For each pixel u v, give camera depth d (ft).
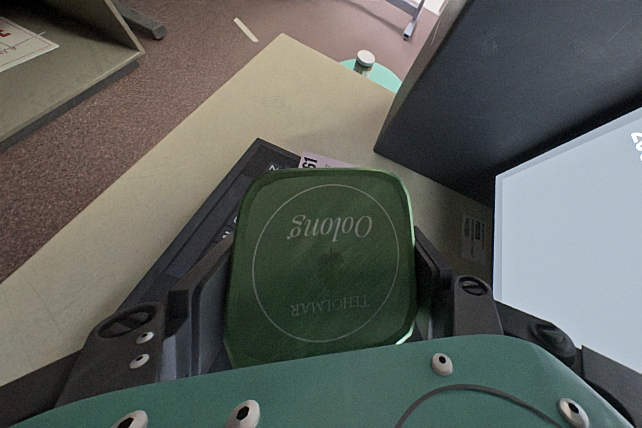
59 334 0.660
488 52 0.650
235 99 1.179
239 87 1.218
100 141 3.274
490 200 1.308
